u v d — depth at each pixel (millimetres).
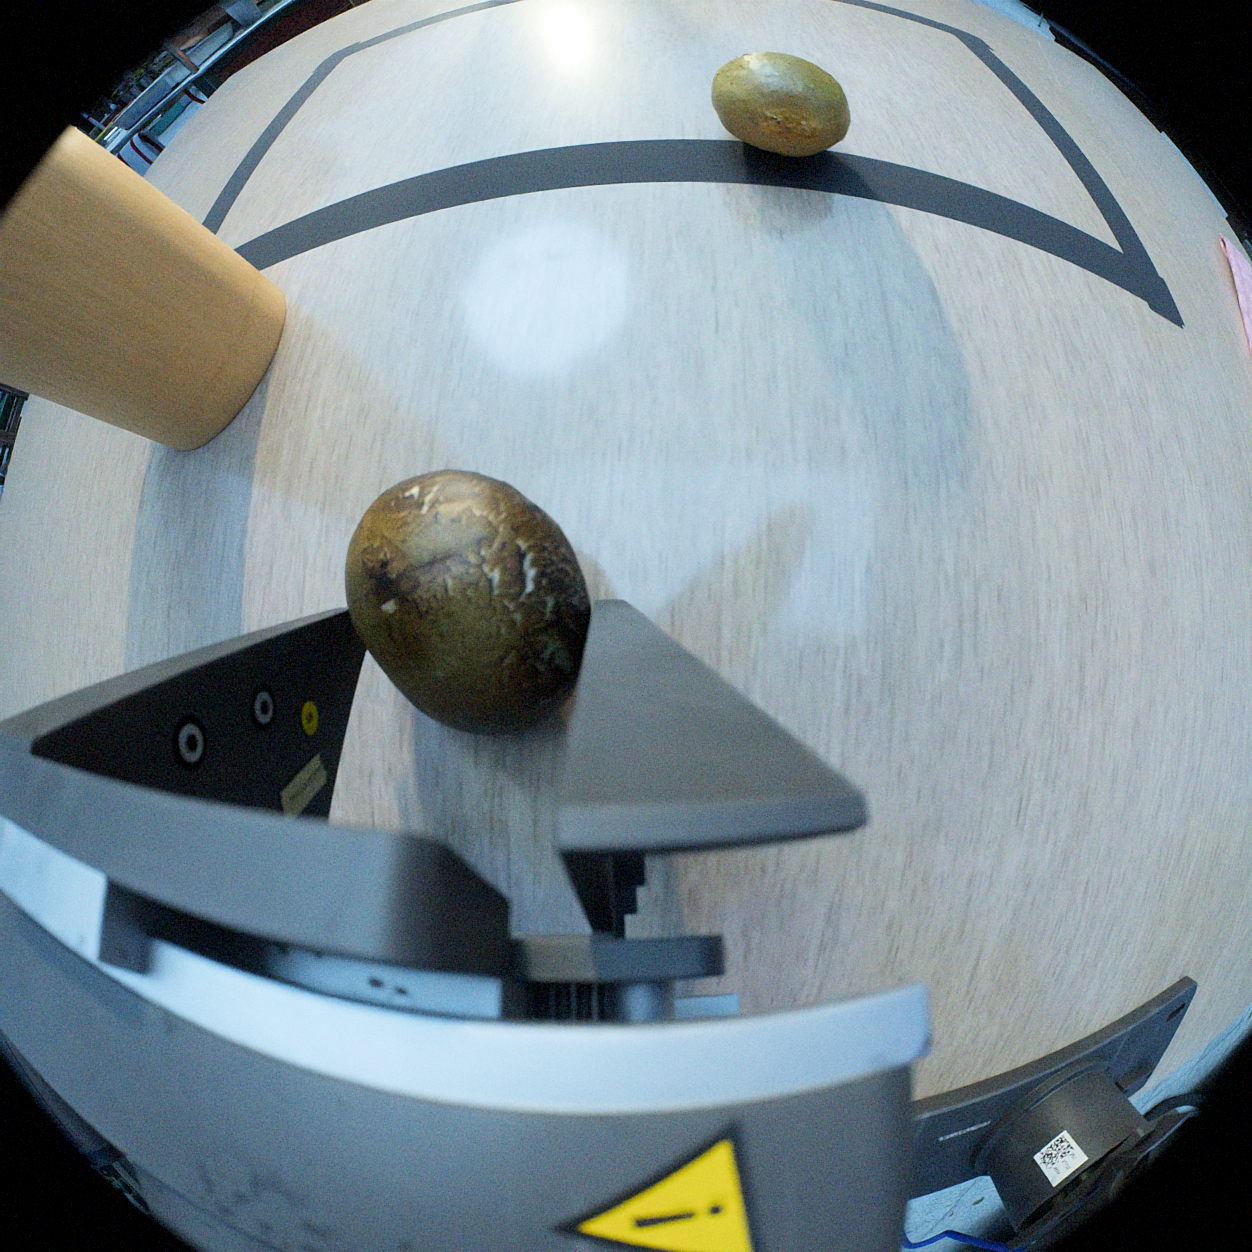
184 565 156
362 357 148
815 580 128
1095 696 115
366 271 151
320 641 103
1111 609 115
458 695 102
